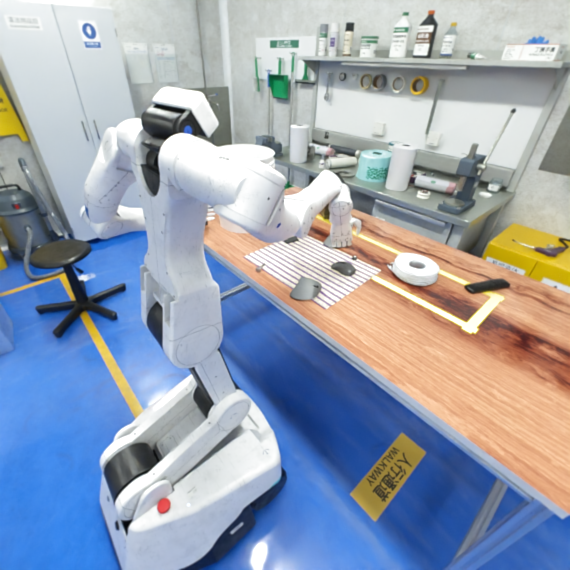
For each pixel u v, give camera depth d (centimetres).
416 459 147.4
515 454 71.3
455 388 85.3
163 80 321.6
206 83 351.3
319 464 145.2
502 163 197.2
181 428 117.0
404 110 229.4
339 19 242.4
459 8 186.4
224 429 110.2
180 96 60.5
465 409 80.3
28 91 228.1
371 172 206.8
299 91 296.3
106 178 79.5
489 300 116.4
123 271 270.3
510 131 188.3
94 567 115.2
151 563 100.9
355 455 148.7
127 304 235.1
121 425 159.0
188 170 51.1
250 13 305.3
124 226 100.1
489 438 74.2
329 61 259.5
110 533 113.6
